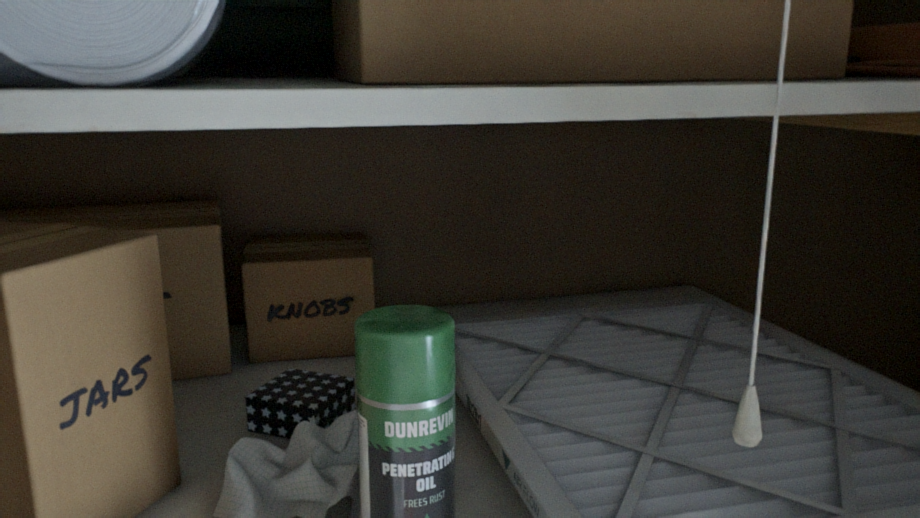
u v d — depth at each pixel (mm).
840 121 864
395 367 468
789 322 1283
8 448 502
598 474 582
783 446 640
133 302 565
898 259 1312
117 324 552
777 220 1231
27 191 936
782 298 1268
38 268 490
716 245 1212
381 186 1048
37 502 505
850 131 1228
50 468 511
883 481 586
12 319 476
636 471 579
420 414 477
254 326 881
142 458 588
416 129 1043
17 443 497
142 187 969
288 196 1018
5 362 484
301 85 476
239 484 589
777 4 518
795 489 570
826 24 529
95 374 537
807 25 526
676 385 734
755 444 405
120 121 369
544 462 613
